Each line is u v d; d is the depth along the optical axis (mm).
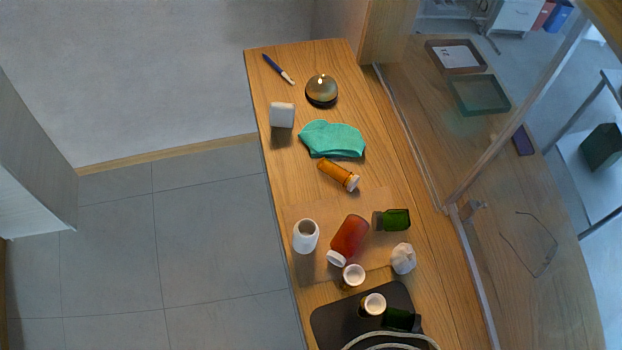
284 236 743
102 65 1271
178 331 1516
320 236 742
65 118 1440
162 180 1868
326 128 861
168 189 1846
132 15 1125
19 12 892
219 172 1911
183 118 1703
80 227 1703
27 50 1047
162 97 1540
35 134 1354
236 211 1816
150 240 1710
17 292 1476
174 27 1236
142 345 1462
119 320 1504
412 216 779
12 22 909
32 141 1319
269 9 1284
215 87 1582
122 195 1810
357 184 807
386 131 880
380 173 824
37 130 1377
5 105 1085
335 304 679
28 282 1516
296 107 896
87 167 1797
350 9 948
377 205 781
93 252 1648
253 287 1645
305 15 1349
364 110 905
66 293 1526
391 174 824
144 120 1634
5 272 1514
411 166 837
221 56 1433
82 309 1501
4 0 815
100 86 1361
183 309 1567
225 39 1360
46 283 1532
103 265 1623
